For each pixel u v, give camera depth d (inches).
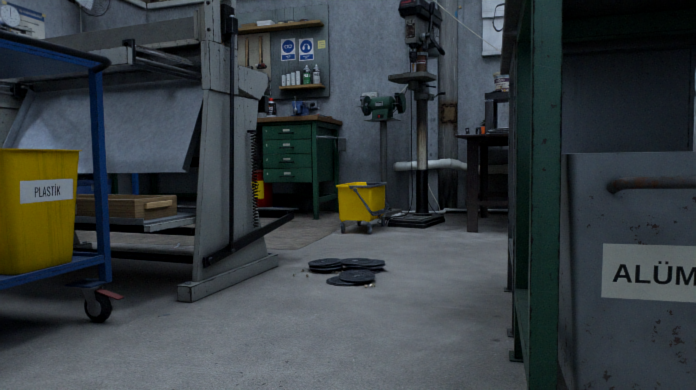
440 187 176.85
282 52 189.52
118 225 75.82
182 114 77.67
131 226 74.83
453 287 74.10
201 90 78.42
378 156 183.18
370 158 184.11
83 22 175.73
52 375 44.91
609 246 27.41
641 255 26.99
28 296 72.31
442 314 61.24
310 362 47.19
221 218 75.40
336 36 184.45
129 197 74.93
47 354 49.95
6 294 73.58
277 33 189.61
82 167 80.47
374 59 180.95
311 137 162.42
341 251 105.14
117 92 85.17
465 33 171.07
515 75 51.30
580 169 27.39
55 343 53.03
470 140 128.08
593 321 28.18
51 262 54.88
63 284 79.38
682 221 26.26
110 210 66.00
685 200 26.09
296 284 77.39
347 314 61.85
